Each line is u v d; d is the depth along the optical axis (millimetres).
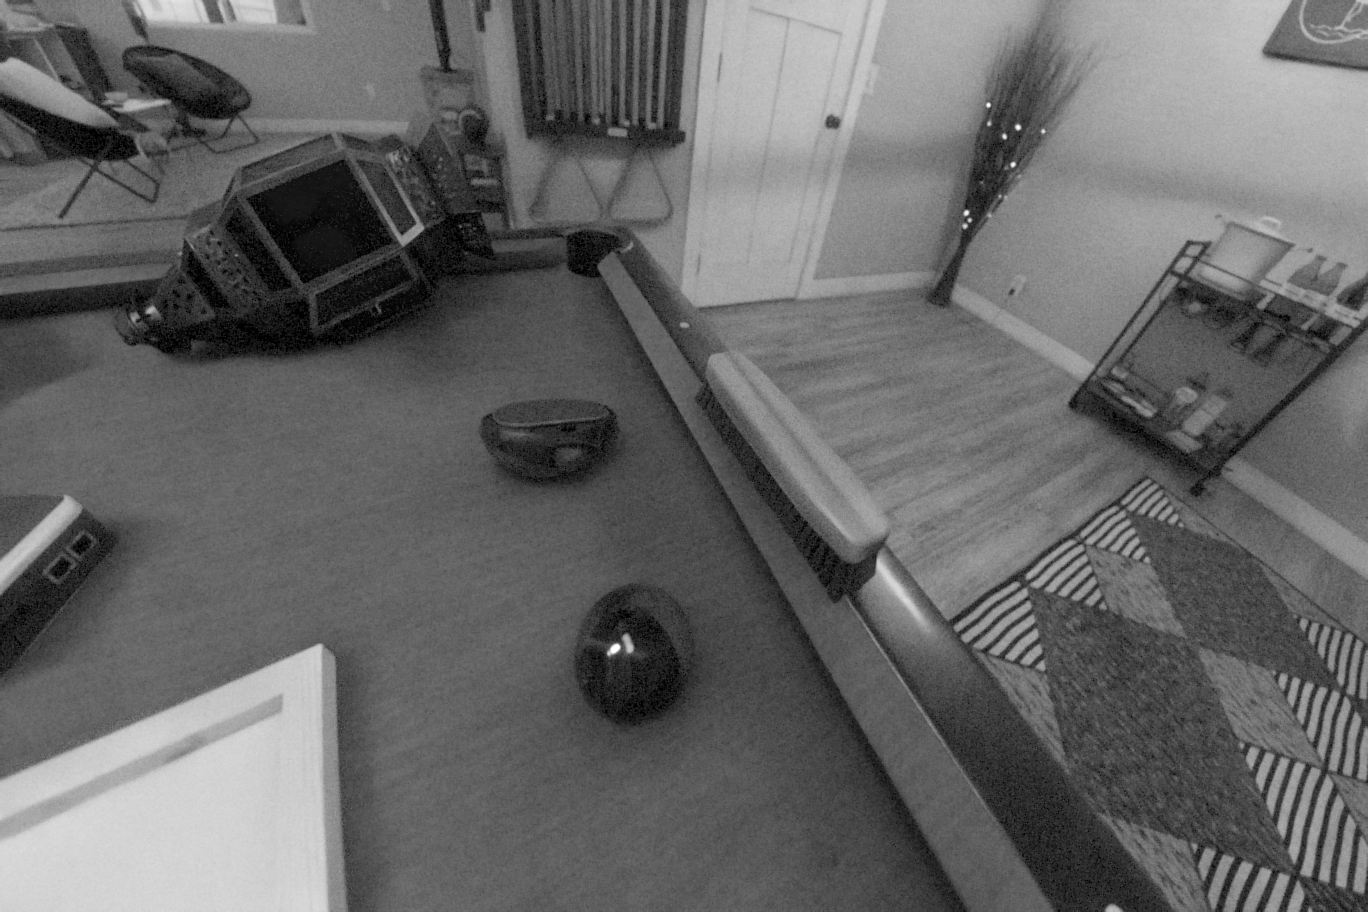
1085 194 2245
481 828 213
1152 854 797
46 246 1926
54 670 220
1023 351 2616
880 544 285
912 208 2662
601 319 624
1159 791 888
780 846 225
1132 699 1046
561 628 296
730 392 373
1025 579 1297
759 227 2220
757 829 230
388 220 440
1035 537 1449
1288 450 1697
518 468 360
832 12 1740
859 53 1887
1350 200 1421
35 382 375
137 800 188
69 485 305
